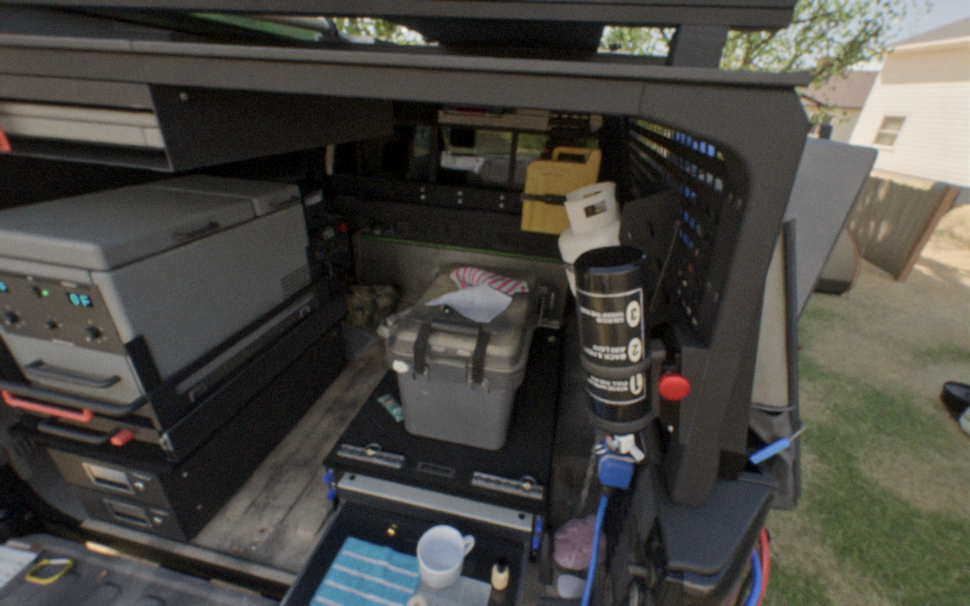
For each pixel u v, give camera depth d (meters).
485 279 1.181
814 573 1.911
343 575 0.943
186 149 0.588
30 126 0.602
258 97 0.705
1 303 0.868
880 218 5.935
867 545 2.050
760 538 0.820
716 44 0.497
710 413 0.564
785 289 0.616
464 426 1.083
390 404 1.233
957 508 2.276
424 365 0.975
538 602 1.001
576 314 1.965
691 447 0.596
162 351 0.905
